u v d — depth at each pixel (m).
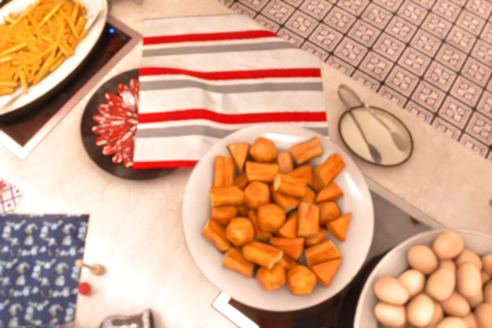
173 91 0.861
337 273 0.704
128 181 0.810
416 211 0.791
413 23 2.120
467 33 2.103
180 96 0.855
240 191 0.739
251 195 0.727
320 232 0.726
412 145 0.827
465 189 0.811
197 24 0.962
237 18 0.969
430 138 0.854
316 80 0.905
